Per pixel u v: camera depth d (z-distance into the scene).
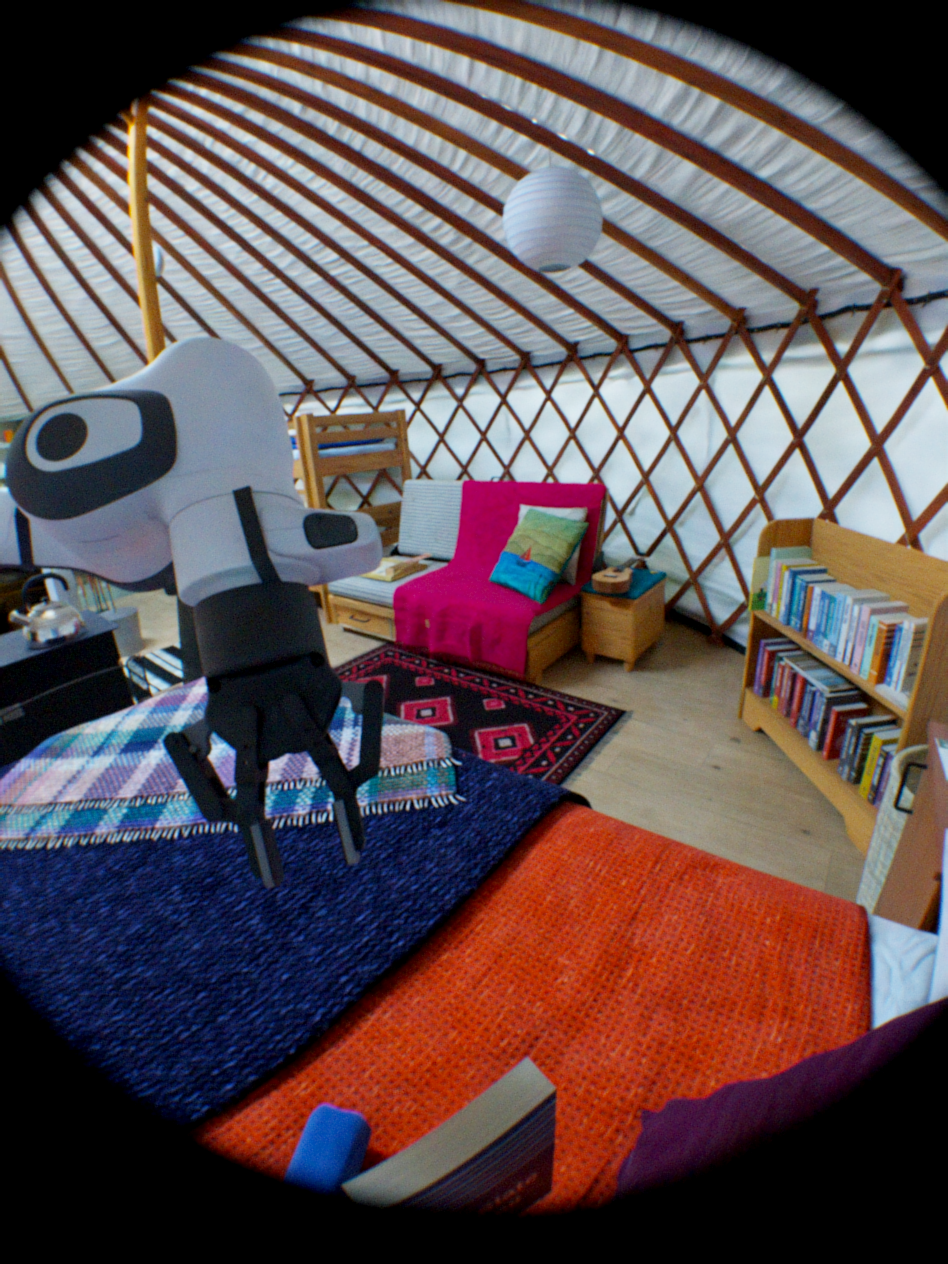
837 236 1.389
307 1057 0.460
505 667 2.410
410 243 2.592
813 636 1.621
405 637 2.777
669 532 2.939
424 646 2.709
